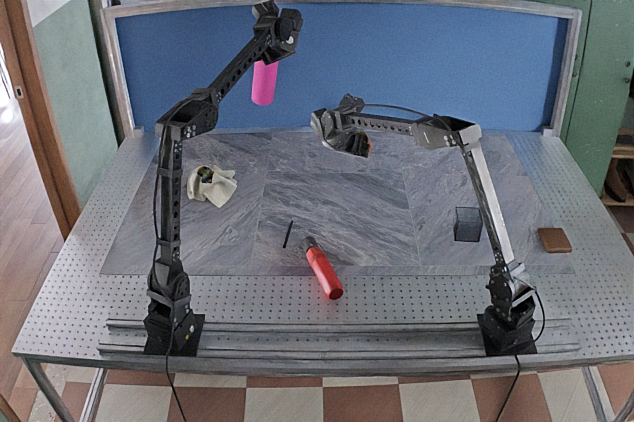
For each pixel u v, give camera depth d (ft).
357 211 5.745
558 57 6.298
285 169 6.447
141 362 4.302
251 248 5.354
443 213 5.661
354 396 6.672
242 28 6.404
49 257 9.045
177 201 3.905
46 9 6.239
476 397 6.512
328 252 5.258
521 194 5.889
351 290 4.852
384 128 4.467
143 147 7.096
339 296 4.705
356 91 6.903
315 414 6.495
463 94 6.808
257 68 5.281
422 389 6.683
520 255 5.089
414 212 5.693
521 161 6.454
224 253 5.314
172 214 3.851
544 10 5.811
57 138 6.869
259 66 5.245
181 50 6.618
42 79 6.309
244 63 4.287
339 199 5.927
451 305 4.642
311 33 6.412
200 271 5.127
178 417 6.513
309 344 4.396
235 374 4.377
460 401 6.488
